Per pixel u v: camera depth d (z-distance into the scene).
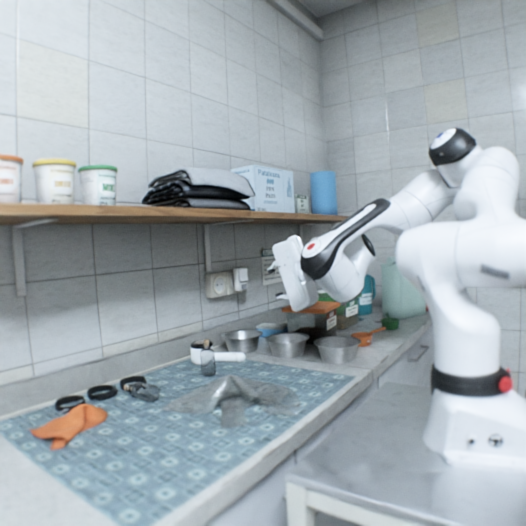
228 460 0.638
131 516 0.491
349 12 2.026
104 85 1.058
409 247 0.661
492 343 0.591
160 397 0.933
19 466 0.610
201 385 1.012
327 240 0.900
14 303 0.862
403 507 0.490
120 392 0.970
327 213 1.798
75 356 0.987
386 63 1.939
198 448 0.682
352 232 0.893
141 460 0.640
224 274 1.430
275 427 0.755
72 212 0.738
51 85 0.930
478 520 0.446
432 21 1.779
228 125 1.501
